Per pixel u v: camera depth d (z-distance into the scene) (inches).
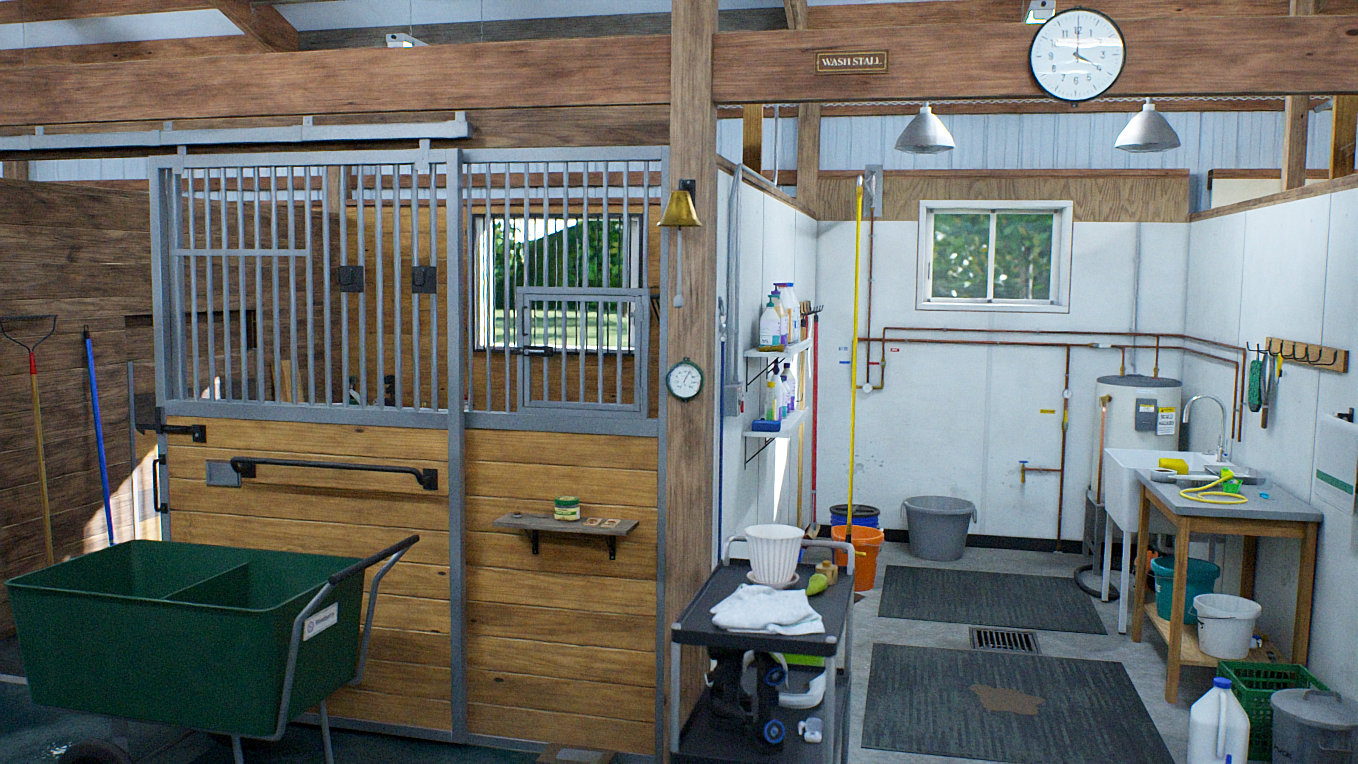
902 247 280.61
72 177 346.52
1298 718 142.46
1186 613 195.53
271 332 284.05
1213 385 237.81
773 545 127.52
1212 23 129.28
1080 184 269.12
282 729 128.16
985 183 274.44
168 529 166.75
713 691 126.52
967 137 281.11
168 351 165.04
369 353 319.42
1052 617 223.51
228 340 161.84
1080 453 275.06
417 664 159.16
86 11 281.49
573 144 148.51
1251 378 199.24
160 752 141.25
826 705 109.14
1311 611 172.52
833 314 286.41
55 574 141.53
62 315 213.37
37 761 151.20
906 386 283.74
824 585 127.38
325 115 156.86
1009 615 224.70
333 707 163.03
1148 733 166.05
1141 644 207.88
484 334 308.53
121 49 306.00
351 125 152.95
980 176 275.15
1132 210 266.84
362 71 155.79
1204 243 249.56
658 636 152.24
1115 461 218.63
